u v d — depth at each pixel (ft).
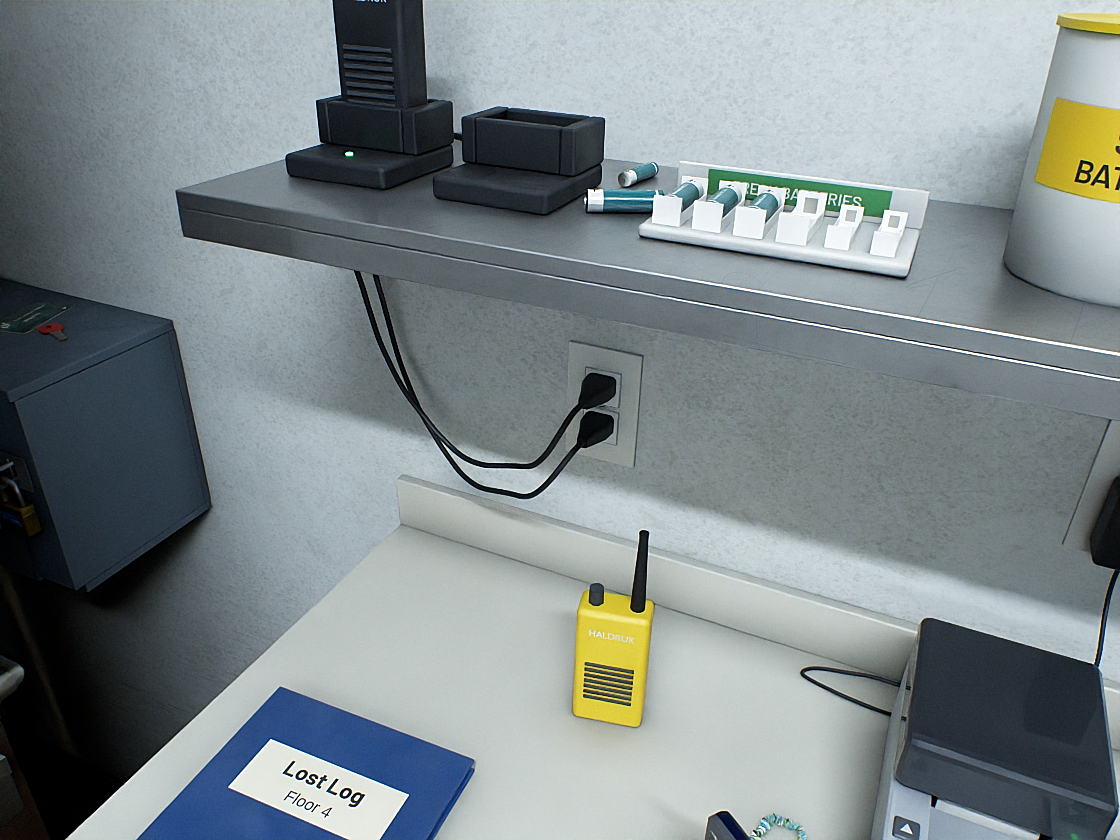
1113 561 2.014
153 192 2.981
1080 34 1.301
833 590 2.532
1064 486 2.119
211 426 3.414
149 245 3.106
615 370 2.493
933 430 2.195
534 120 1.957
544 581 2.867
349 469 3.185
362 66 1.951
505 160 1.871
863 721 2.383
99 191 3.092
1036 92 1.788
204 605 4.021
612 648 2.212
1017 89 1.799
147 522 3.329
